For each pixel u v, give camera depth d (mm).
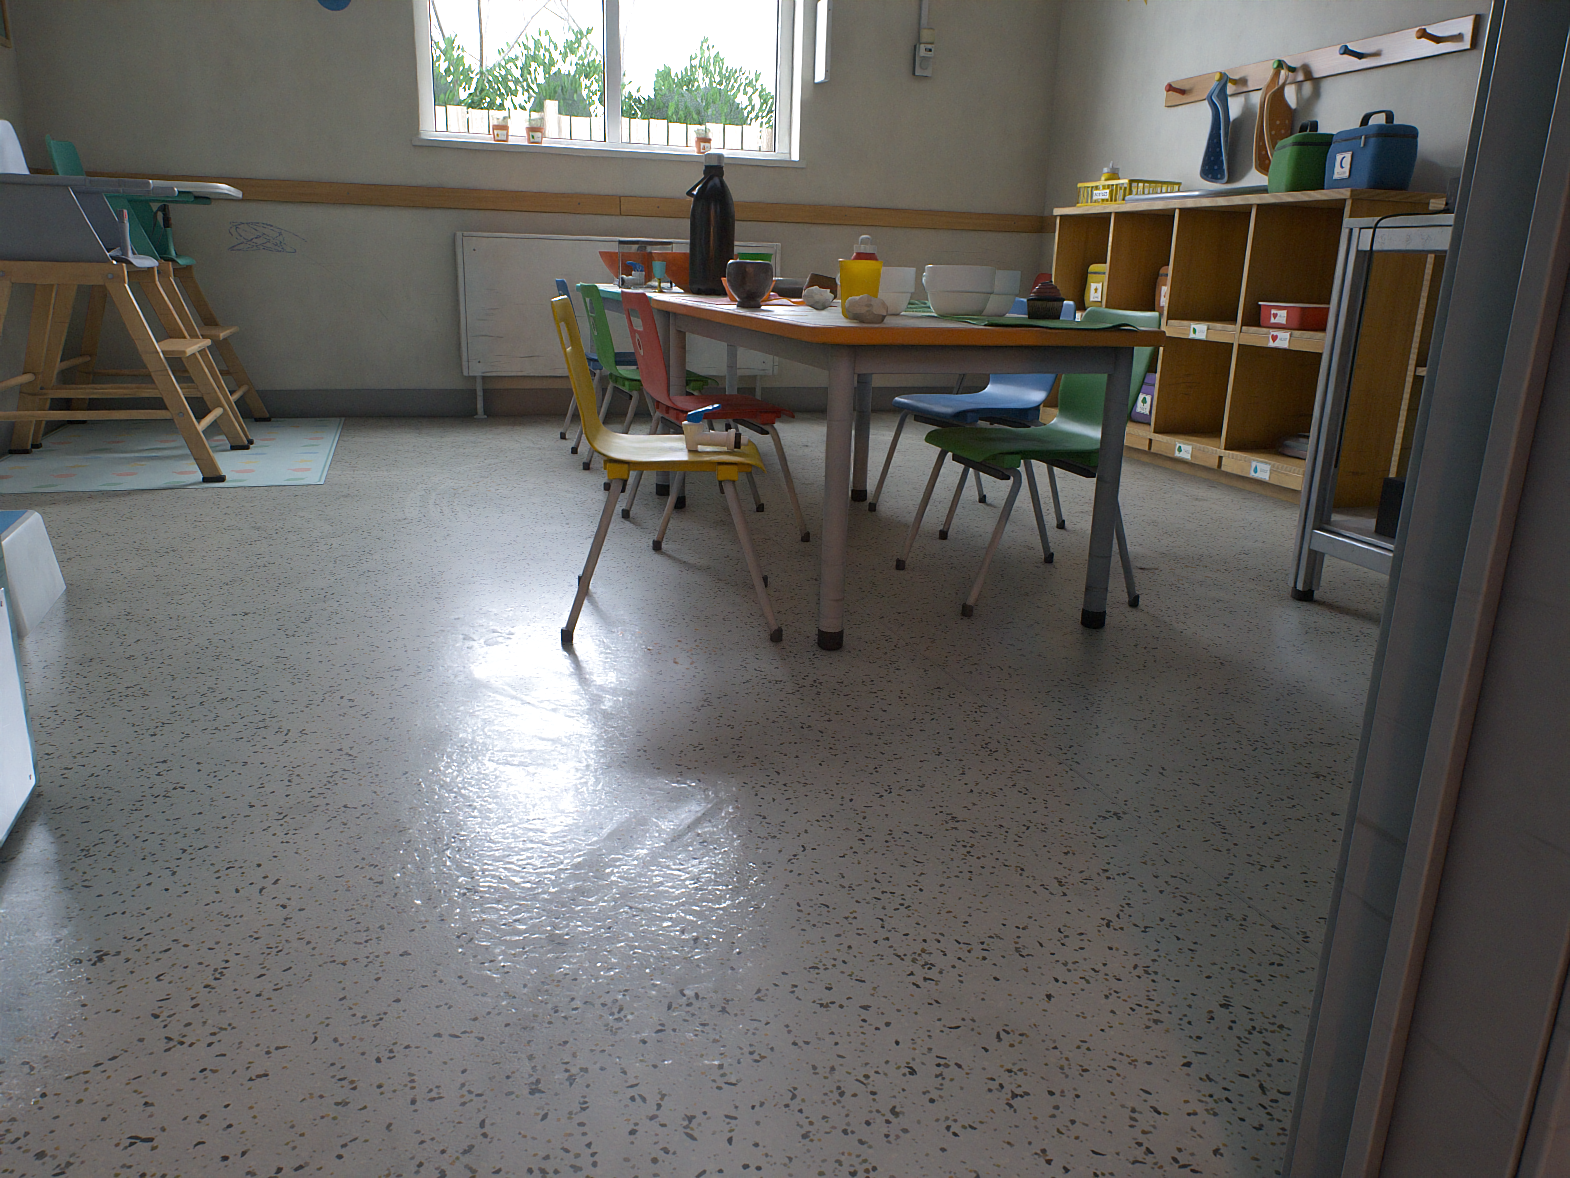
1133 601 2058
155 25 3640
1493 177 513
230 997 912
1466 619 525
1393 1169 600
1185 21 3857
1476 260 523
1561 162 470
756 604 2006
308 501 2722
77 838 1149
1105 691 1638
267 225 3889
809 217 4448
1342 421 1945
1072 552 2447
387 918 1026
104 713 1457
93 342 3694
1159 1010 930
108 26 3603
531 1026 888
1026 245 4782
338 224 3956
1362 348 2901
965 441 2050
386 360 4123
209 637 1752
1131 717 1544
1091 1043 888
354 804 1236
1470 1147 554
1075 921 1054
